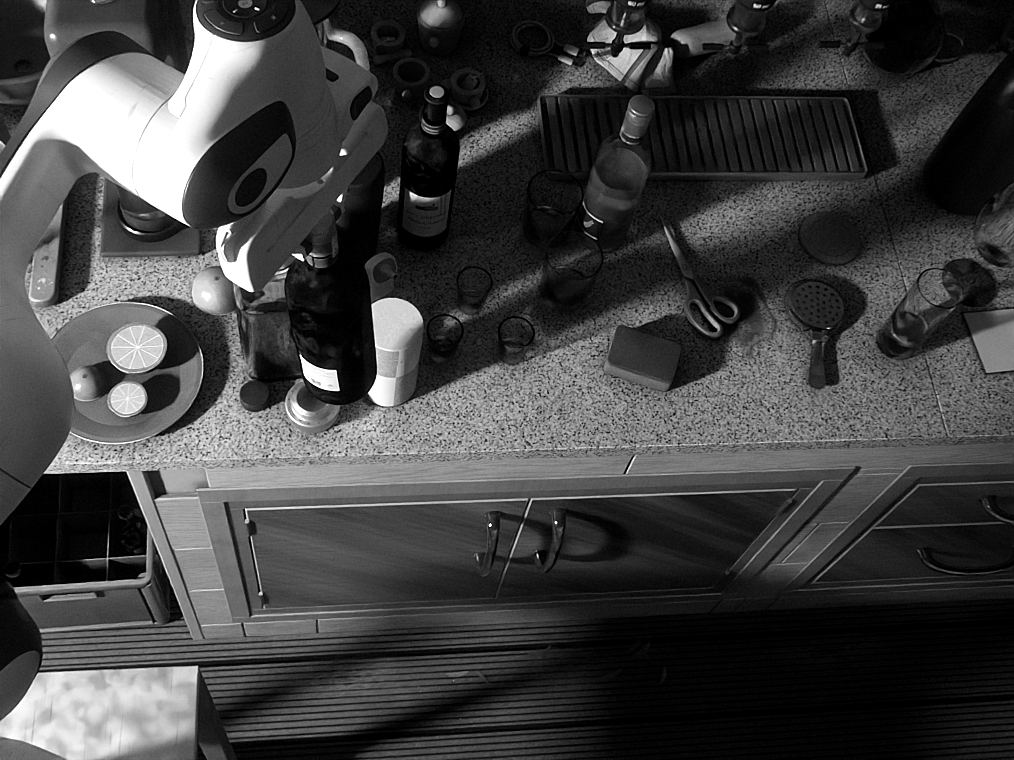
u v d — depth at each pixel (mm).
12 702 842
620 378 1659
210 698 1638
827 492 1901
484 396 1623
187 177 838
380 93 1851
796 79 1958
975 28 2058
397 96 1851
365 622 2344
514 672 2389
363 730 2306
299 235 1067
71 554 2391
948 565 2195
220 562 1958
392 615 2315
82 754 1442
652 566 2170
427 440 1583
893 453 1790
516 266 1728
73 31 1317
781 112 1894
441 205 1630
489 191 1785
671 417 1639
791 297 1738
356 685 2343
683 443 1622
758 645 2469
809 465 1805
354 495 1752
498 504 1837
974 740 2424
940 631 2528
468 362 1645
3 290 826
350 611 2260
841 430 1658
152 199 868
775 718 2403
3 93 1638
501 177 1800
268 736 2282
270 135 862
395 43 1854
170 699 1483
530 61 1914
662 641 2478
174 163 839
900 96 1965
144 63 872
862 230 1826
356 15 1920
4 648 821
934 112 1956
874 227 1831
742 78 1946
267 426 1568
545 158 1807
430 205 1621
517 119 1856
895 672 2475
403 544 1960
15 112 1760
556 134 1824
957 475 1881
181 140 838
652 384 1646
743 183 1844
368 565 2038
